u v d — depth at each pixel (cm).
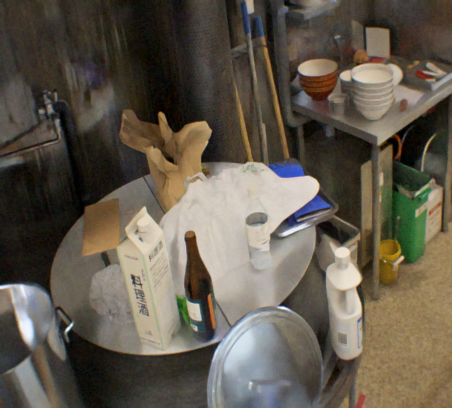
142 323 144.6
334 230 275.1
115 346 149.2
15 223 217.1
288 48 285.4
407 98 275.0
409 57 312.5
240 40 264.5
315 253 203.0
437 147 318.8
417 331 273.2
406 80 292.4
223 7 218.0
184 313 150.0
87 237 190.3
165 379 152.9
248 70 272.7
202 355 150.4
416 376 252.3
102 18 217.3
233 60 265.2
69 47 211.9
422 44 301.8
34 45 202.4
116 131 235.9
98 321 157.7
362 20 316.0
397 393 247.0
